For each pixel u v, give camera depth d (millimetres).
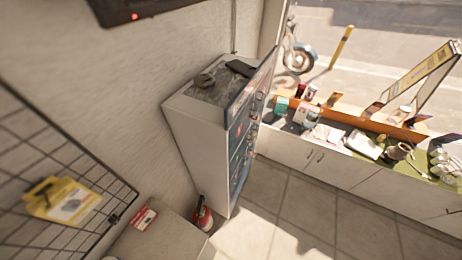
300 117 1338
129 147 506
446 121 2093
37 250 369
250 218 1357
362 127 1323
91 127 385
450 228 1147
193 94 582
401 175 1060
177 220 628
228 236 1271
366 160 1116
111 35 359
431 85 1937
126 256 553
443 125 2045
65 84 316
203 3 590
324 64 3317
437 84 1783
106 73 375
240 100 464
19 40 249
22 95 256
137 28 405
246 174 1374
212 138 523
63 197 330
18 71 258
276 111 1434
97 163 408
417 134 1158
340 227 1295
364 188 1300
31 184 320
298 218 1348
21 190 310
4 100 255
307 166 1468
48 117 292
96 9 257
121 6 285
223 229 1305
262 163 1724
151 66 480
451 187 972
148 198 686
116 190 517
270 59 652
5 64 245
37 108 275
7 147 275
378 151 1163
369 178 1207
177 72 588
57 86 306
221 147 534
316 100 1439
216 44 763
